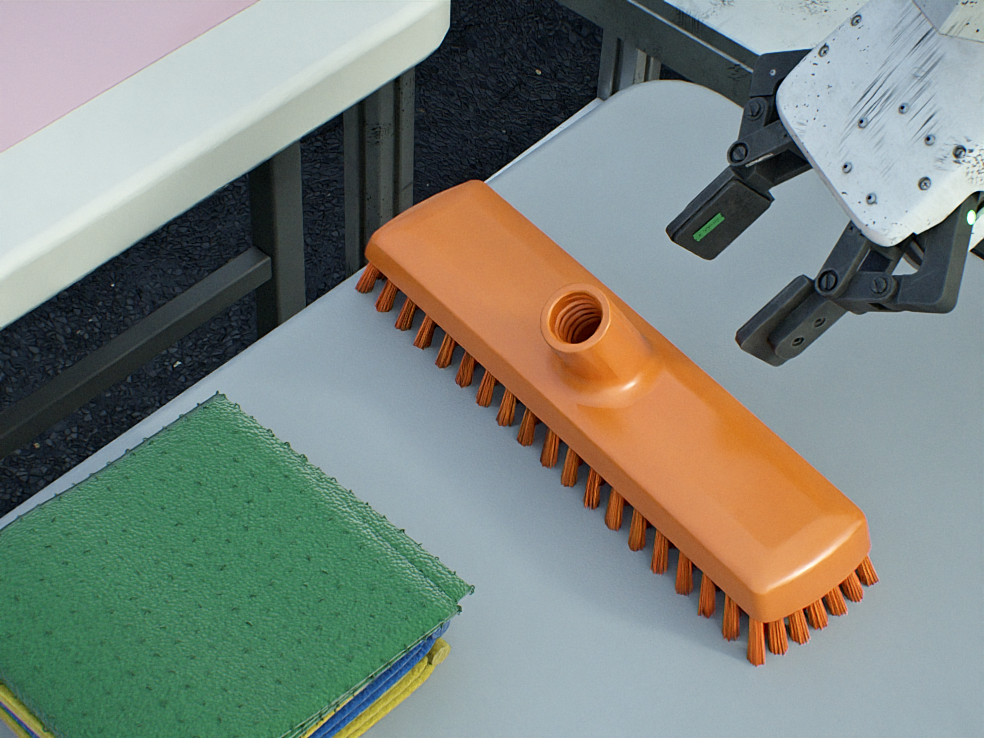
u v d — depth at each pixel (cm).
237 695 82.1
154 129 109.1
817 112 90.9
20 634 83.7
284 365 99.2
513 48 227.5
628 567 92.6
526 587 91.7
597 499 94.3
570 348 89.7
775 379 99.9
